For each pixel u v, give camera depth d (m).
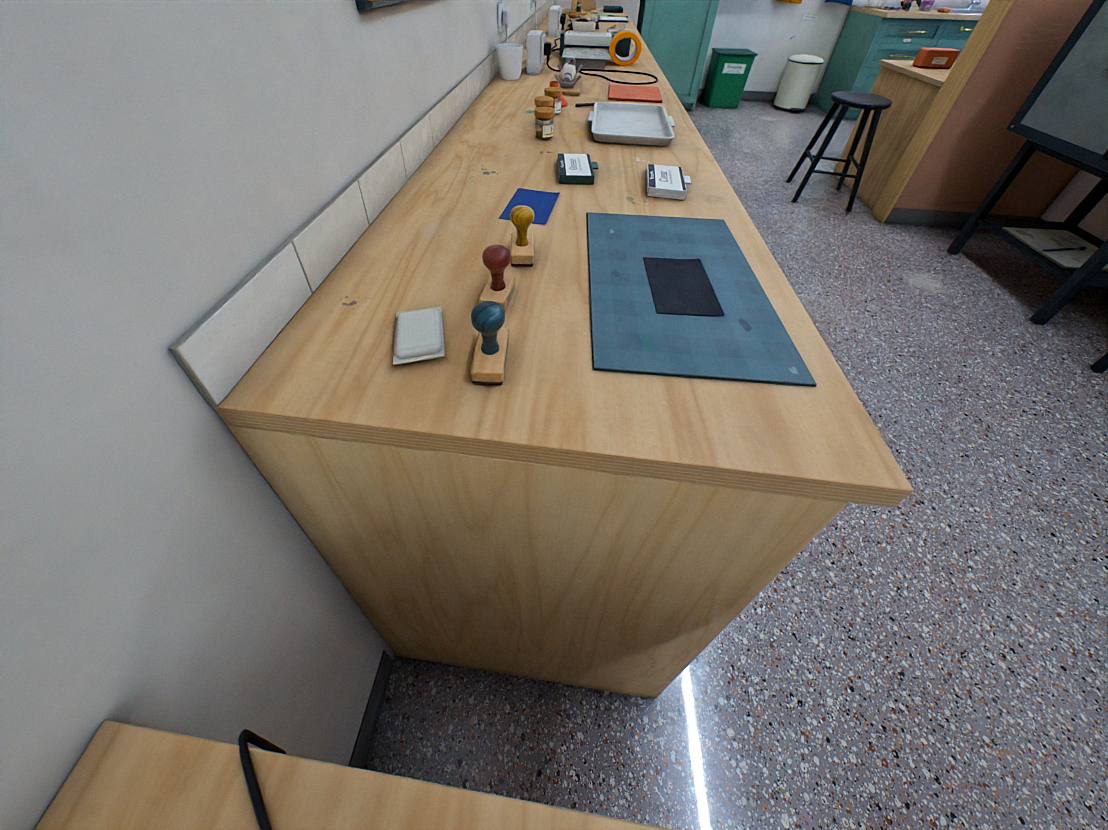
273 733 0.488
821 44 4.051
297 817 0.261
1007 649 0.899
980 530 1.088
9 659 0.239
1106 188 1.856
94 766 0.276
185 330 0.334
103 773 0.273
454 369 0.400
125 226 0.283
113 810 0.262
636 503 0.375
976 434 1.311
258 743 0.324
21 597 0.242
